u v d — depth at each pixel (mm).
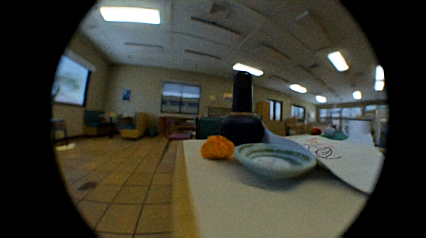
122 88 3515
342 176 71
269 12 1536
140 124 3150
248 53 3036
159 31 2099
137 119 2892
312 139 315
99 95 2941
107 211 513
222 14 1714
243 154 138
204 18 1834
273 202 63
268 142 185
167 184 1088
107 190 730
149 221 565
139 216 584
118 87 3463
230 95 5351
